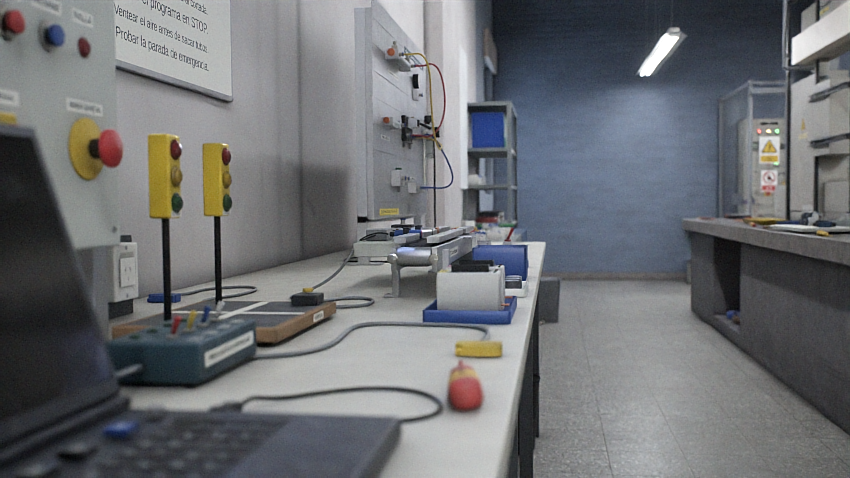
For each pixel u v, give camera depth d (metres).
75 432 0.573
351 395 0.767
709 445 3.472
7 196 0.589
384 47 2.515
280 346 1.035
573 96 10.710
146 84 1.624
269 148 2.326
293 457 0.516
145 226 1.618
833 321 3.801
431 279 1.914
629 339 6.139
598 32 10.628
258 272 2.159
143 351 0.802
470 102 7.264
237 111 2.091
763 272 5.067
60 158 0.863
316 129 2.788
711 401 4.229
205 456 0.516
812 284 4.107
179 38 1.738
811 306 4.125
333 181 3.001
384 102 2.512
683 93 10.499
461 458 0.575
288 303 1.278
